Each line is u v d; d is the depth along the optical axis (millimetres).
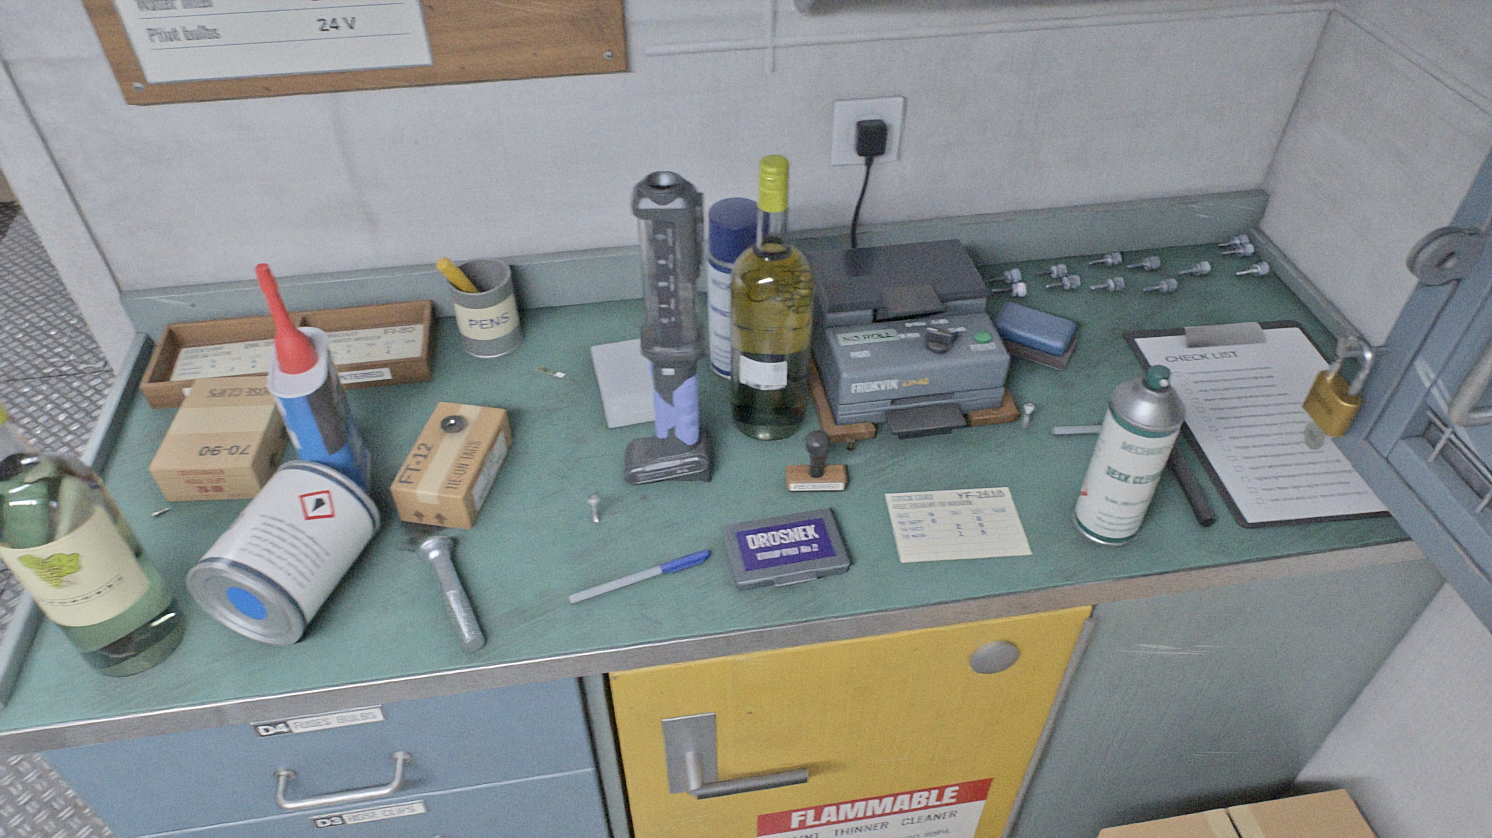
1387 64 1155
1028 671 1112
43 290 2868
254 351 1226
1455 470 751
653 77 1145
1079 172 1326
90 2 984
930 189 1306
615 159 1205
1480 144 1046
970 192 1320
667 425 1028
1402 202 1156
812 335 1212
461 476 1017
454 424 1067
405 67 1076
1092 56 1217
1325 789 1404
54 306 2814
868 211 1314
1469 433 694
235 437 1056
